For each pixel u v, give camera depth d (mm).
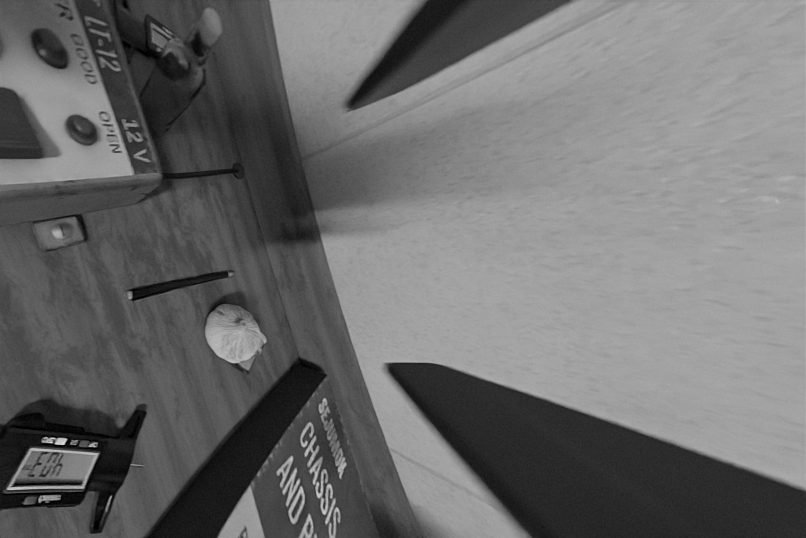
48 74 130
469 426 53
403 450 308
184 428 223
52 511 162
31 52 126
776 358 162
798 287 153
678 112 154
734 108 148
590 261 180
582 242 179
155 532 197
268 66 258
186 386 229
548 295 194
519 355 214
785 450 170
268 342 310
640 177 163
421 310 246
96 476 168
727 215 155
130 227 212
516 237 194
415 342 259
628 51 157
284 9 261
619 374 189
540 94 174
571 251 183
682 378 177
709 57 148
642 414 190
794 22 140
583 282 184
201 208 266
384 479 309
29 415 155
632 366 185
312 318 308
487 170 193
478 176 197
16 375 156
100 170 139
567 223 180
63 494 155
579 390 202
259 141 289
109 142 145
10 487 142
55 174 125
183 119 264
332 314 285
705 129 152
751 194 151
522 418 53
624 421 196
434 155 208
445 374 64
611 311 182
